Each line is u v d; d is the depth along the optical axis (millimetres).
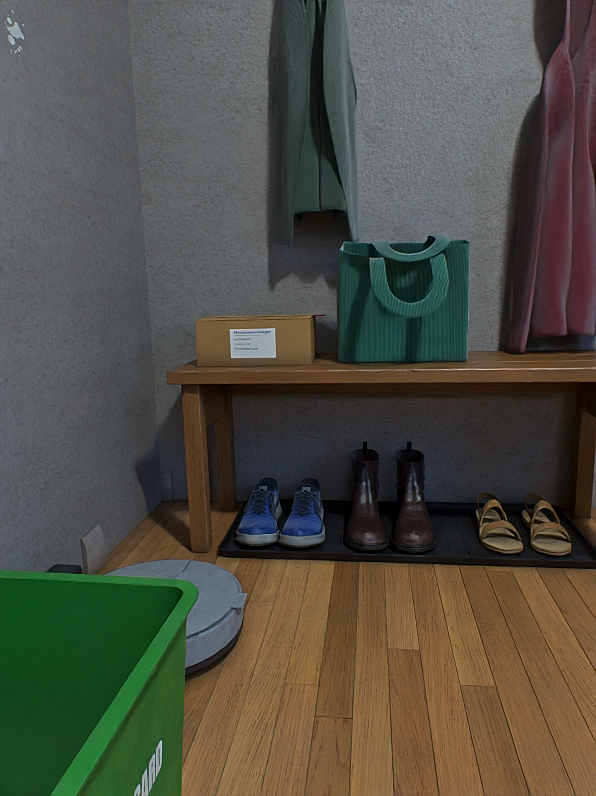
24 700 677
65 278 1263
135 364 1636
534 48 1488
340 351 1421
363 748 828
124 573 1190
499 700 917
